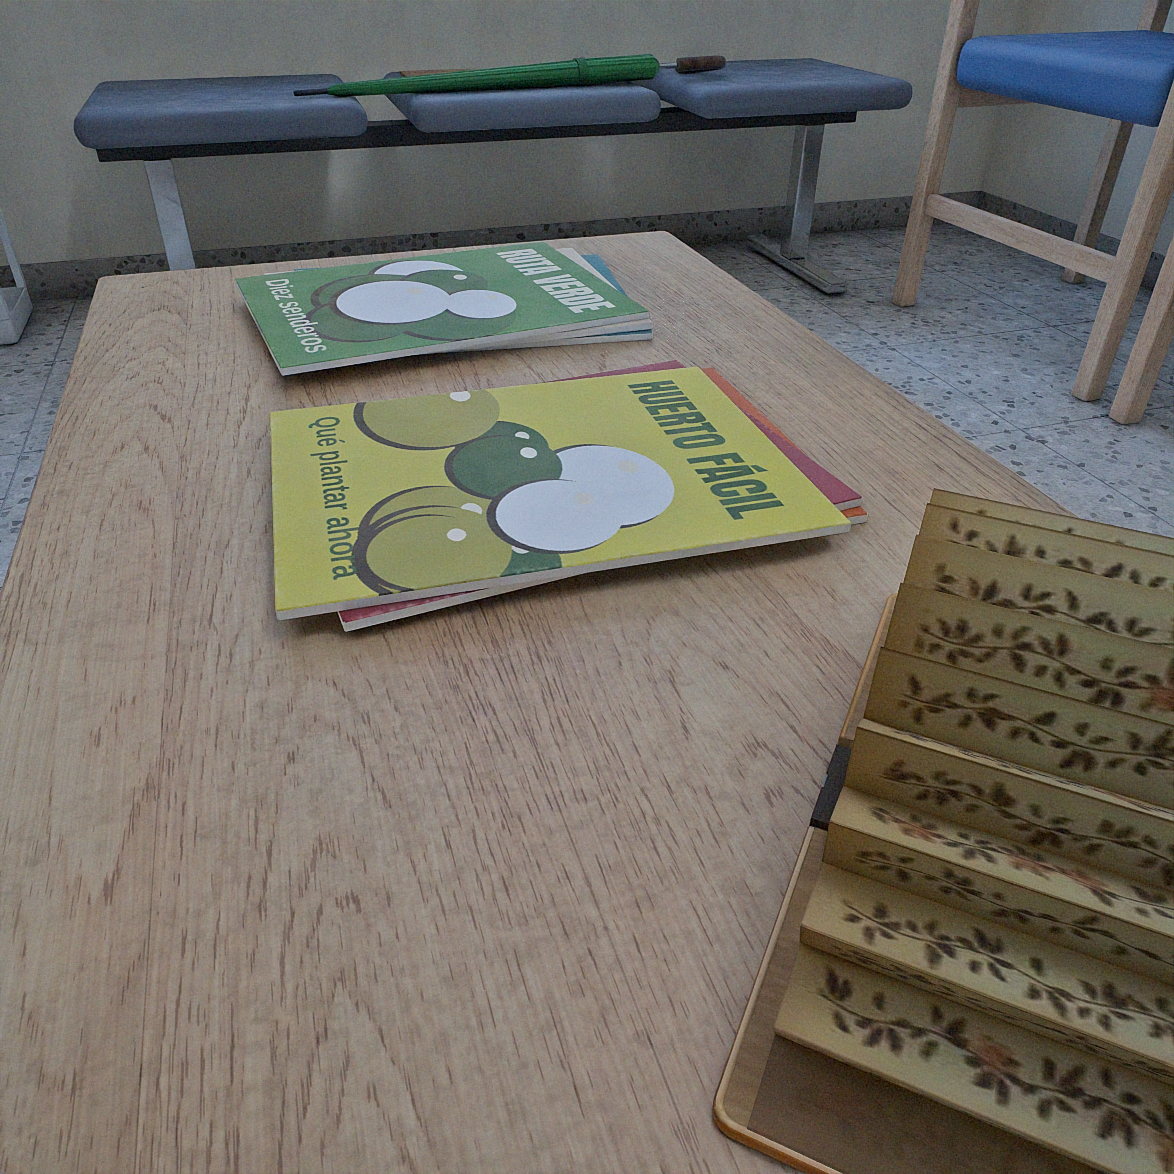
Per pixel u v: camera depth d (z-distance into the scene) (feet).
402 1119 0.832
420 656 1.354
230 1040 0.889
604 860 1.063
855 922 0.778
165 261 7.021
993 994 0.724
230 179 6.871
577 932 0.987
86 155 6.519
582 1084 0.858
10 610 1.437
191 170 6.763
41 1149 0.810
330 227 7.262
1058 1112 0.731
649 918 1.001
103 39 6.194
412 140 6.199
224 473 1.795
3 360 5.976
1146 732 0.763
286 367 2.074
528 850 1.073
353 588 1.389
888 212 8.642
